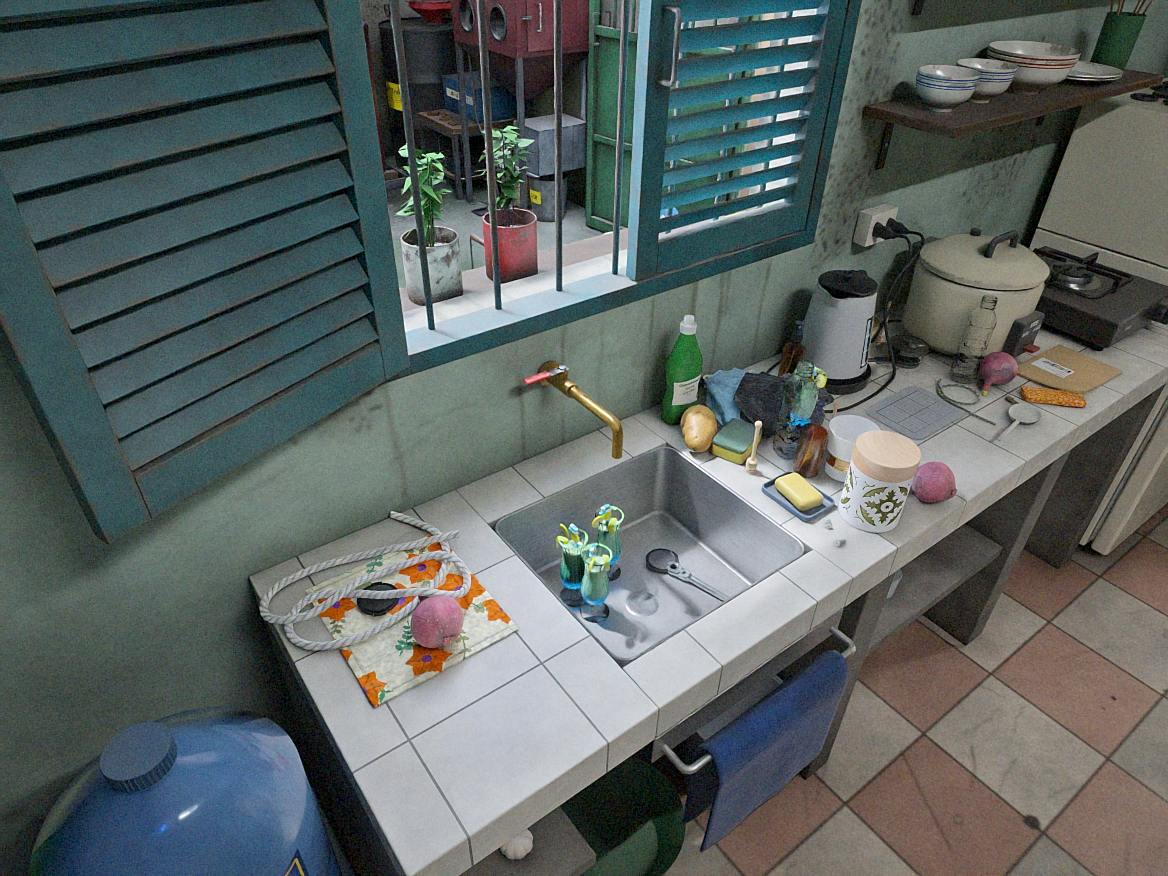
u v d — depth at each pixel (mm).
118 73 694
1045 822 1713
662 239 1386
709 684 1069
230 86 767
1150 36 2112
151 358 805
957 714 1932
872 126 1572
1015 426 1548
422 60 4869
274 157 839
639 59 1181
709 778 1182
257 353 909
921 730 1893
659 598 1382
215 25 742
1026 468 1478
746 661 1109
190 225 786
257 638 1262
